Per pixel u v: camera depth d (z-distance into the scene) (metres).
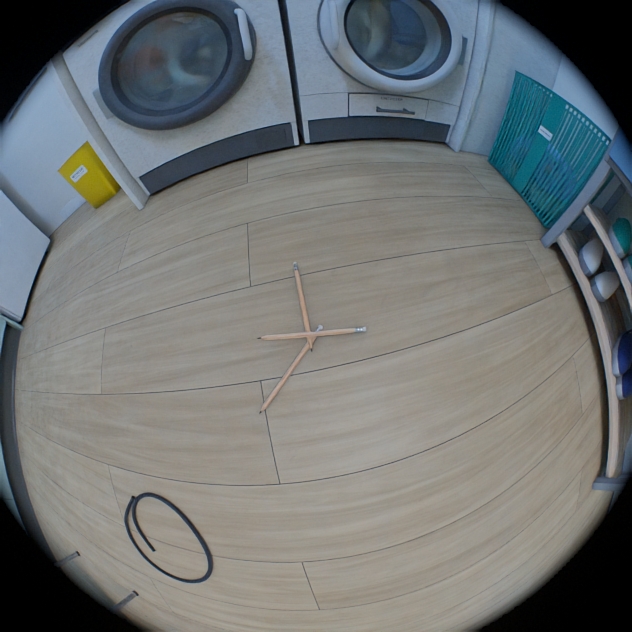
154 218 0.558
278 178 0.550
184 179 0.628
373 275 0.404
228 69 0.293
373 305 0.381
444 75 0.310
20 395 0.342
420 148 0.596
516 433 0.251
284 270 0.424
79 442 0.294
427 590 0.130
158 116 0.343
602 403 0.182
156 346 0.386
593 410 0.192
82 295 0.482
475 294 0.370
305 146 0.621
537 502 0.159
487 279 0.380
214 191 0.562
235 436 0.313
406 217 0.457
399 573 0.172
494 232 0.429
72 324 0.442
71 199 0.766
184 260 0.464
